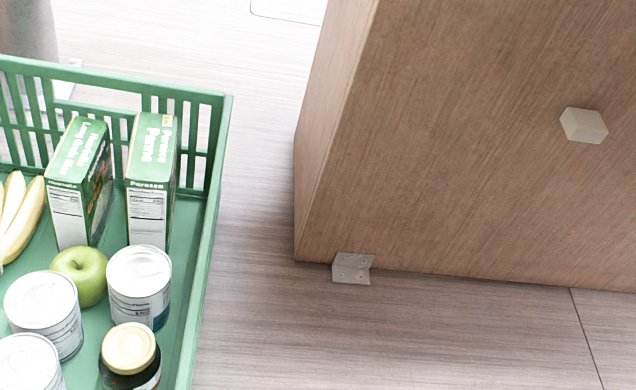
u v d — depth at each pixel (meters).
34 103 0.796
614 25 0.599
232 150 1.042
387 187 0.784
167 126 0.769
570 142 0.727
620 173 0.774
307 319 0.856
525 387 0.858
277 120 1.116
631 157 0.750
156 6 1.268
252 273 0.887
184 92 0.776
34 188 0.830
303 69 1.233
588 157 0.749
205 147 1.034
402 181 0.775
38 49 0.956
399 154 0.735
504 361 0.878
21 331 0.653
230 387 0.770
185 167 0.995
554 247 0.901
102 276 0.761
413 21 0.589
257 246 0.920
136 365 0.653
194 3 1.303
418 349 0.862
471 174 0.768
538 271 0.953
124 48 1.159
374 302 0.898
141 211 0.749
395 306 0.901
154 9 1.259
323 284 0.900
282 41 1.280
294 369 0.803
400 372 0.832
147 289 0.706
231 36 1.254
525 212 0.833
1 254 0.772
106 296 0.804
